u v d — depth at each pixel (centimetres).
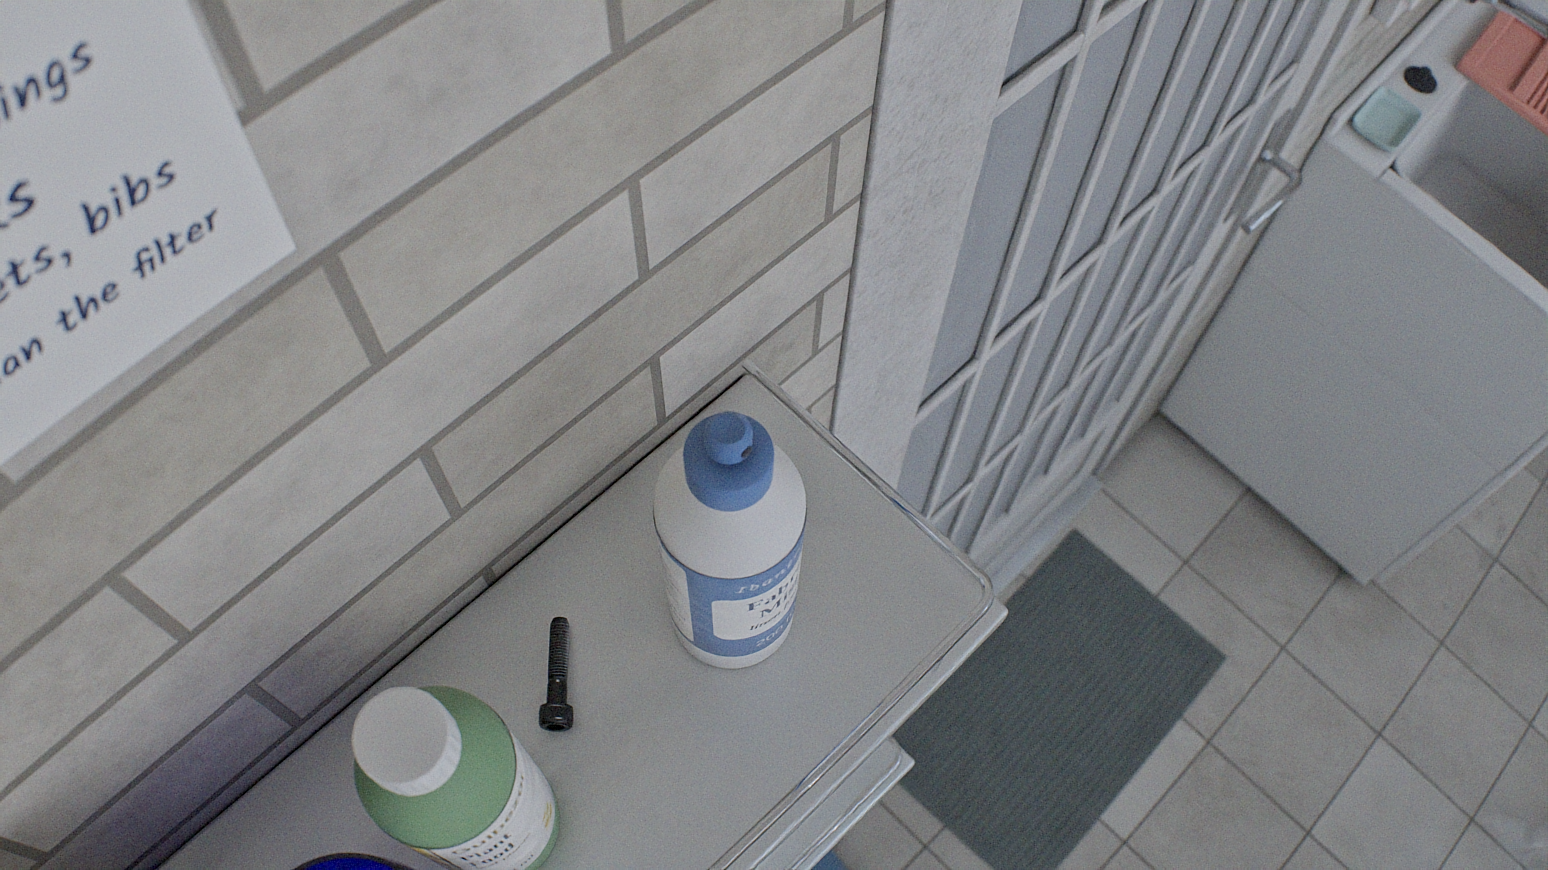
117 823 46.2
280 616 45.7
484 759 40.6
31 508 31.4
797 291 62.2
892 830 198.5
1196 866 195.3
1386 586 220.1
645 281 49.8
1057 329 124.2
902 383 90.9
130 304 29.6
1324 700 209.3
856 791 87.9
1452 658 213.0
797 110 49.3
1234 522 226.4
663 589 58.4
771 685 56.2
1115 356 164.4
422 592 53.7
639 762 54.3
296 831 52.3
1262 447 216.5
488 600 57.9
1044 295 107.5
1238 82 109.0
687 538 44.6
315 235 33.5
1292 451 210.4
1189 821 199.1
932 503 131.8
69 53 23.4
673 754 54.5
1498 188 196.8
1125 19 76.4
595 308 48.3
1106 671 211.8
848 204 59.5
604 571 58.8
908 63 52.9
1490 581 220.6
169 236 29.1
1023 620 216.1
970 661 212.5
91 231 27.0
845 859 196.1
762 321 61.5
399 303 38.6
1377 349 178.7
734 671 56.5
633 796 53.6
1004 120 72.7
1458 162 199.7
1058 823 198.6
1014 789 201.4
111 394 31.2
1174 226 129.9
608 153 41.6
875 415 91.3
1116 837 197.9
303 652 49.0
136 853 49.1
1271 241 182.6
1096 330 136.6
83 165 25.6
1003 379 120.9
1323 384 193.4
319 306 35.6
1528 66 169.7
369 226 35.0
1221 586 220.1
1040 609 217.3
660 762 54.3
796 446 62.2
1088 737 206.0
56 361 28.8
